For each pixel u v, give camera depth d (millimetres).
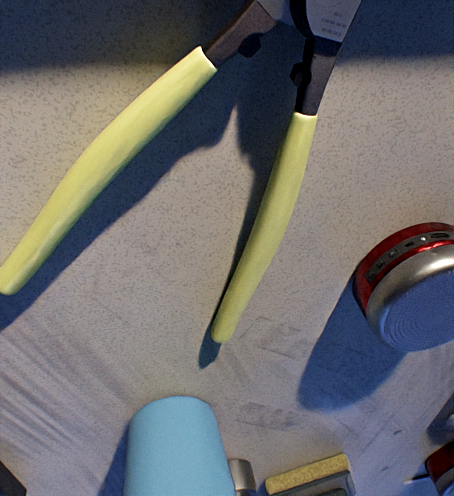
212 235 185
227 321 204
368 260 205
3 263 174
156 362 229
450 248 187
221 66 143
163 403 240
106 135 138
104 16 128
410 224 203
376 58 151
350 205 189
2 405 227
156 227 177
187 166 163
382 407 306
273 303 218
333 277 215
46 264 178
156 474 208
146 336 215
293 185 159
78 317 199
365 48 149
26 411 233
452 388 309
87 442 263
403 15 144
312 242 198
